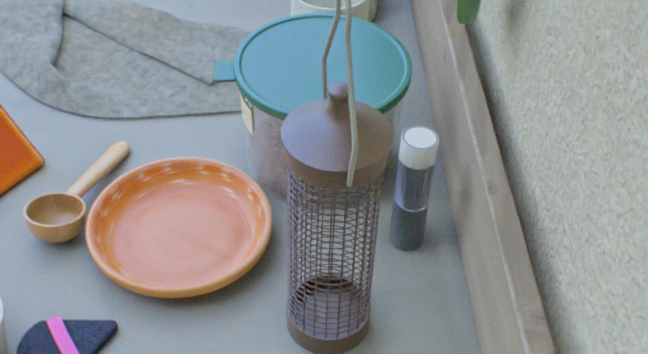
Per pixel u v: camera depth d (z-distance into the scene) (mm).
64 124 861
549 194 620
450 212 784
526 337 550
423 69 945
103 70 922
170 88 902
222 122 870
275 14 1018
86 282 714
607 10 507
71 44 956
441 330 687
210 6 1027
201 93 898
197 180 790
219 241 738
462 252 736
